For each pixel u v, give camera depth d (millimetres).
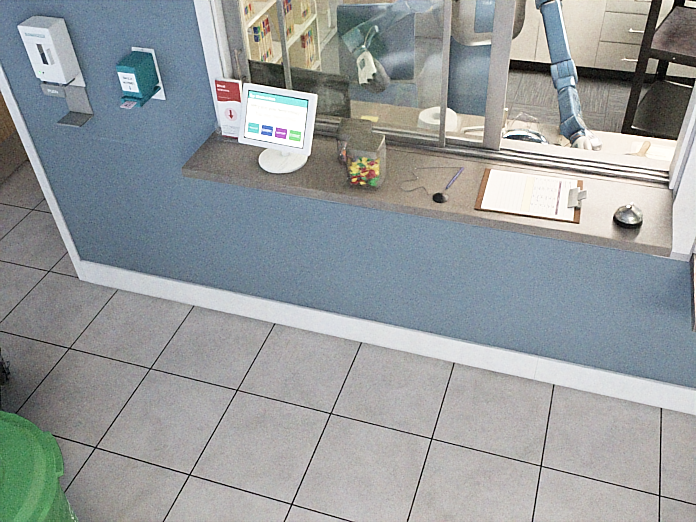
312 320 3223
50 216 4021
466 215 2193
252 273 3162
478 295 2812
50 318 3410
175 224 3111
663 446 2743
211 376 3099
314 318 3209
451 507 2591
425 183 2325
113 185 3072
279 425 2892
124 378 3112
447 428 2847
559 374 2941
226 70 2488
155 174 2944
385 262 2855
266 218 2906
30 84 2833
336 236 2847
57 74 2617
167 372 3127
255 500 2646
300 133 2317
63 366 3179
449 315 2939
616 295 2592
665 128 4074
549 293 2688
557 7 3153
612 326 2696
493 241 2609
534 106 4702
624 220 2098
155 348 3236
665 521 2517
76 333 3328
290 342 3228
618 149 2960
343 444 2812
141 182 3003
